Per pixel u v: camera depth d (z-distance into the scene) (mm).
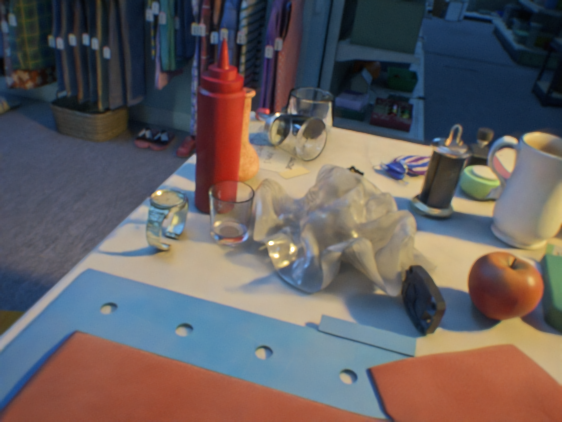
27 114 2644
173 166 2318
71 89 2264
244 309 471
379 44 2407
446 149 620
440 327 481
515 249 622
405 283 497
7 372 376
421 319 461
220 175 579
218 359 410
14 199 1921
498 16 7862
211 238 566
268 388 388
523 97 4141
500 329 488
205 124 549
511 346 462
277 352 424
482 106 3773
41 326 419
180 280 496
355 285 522
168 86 2603
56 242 1718
